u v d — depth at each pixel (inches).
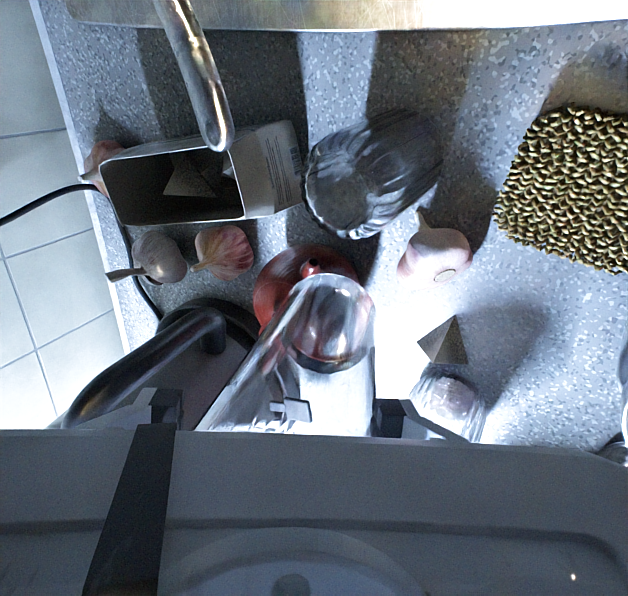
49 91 19.23
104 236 22.17
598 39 11.55
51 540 4.19
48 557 4.03
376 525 4.55
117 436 5.45
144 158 17.52
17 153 18.65
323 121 15.18
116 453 5.16
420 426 7.04
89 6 17.10
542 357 15.18
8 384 20.21
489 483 5.27
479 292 15.19
